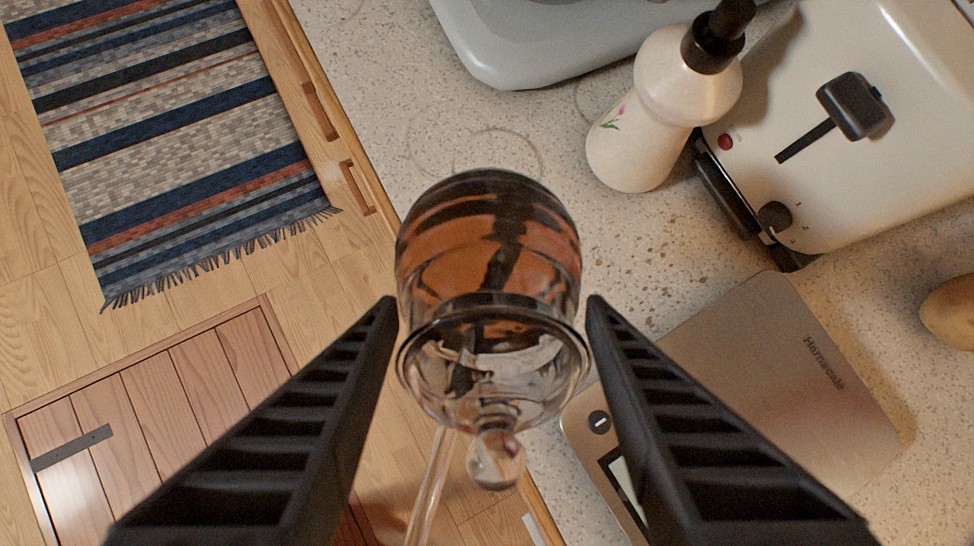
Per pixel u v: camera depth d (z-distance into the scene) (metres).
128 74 1.341
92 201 1.258
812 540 0.088
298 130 1.357
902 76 0.263
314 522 0.101
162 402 1.176
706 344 0.374
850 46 0.276
